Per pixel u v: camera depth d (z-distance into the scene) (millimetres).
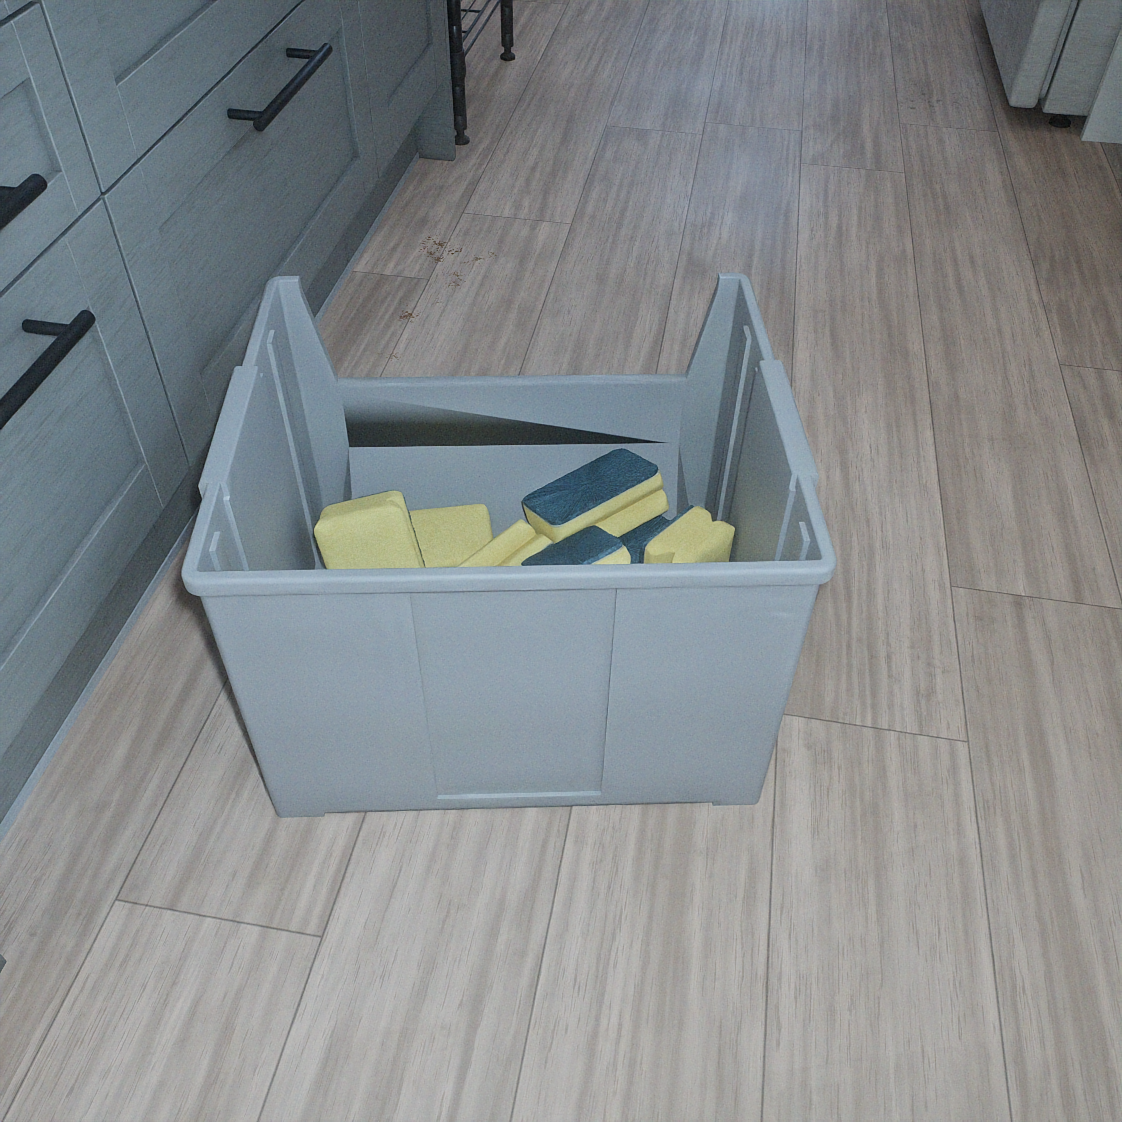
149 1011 818
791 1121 770
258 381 877
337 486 1155
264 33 1067
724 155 1880
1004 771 983
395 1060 795
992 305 1546
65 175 780
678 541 971
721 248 1650
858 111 2020
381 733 850
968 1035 815
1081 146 1925
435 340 1462
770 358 895
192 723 1007
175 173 933
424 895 888
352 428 1098
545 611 756
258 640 760
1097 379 1420
